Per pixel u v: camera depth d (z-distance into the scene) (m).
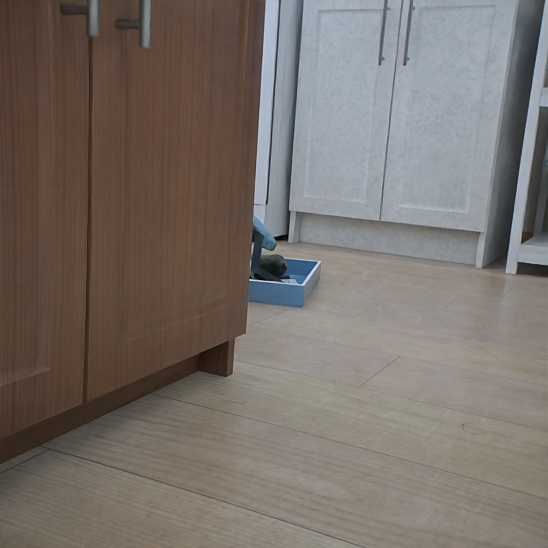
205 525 0.660
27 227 0.649
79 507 0.679
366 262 2.094
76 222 0.700
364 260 2.126
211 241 0.921
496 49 2.014
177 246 0.856
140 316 0.813
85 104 0.690
